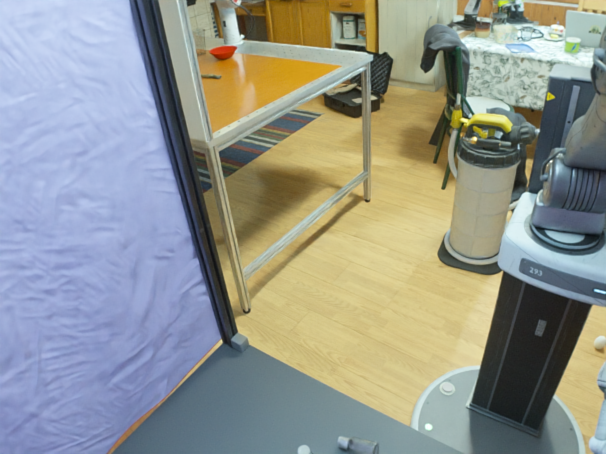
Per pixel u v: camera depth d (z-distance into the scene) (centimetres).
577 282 74.5
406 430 82.2
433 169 305.6
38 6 52.3
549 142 84.7
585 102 77.2
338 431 83.4
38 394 66.9
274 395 91.0
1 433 63.2
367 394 172.8
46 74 55.7
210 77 220.6
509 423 131.5
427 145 334.7
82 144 62.9
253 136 372.6
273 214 278.4
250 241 258.4
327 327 202.1
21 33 51.5
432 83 414.2
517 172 265.8
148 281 80.7
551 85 79.1
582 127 63.4
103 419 80.3
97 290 71.6
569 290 76.1
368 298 214.3
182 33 138.3
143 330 82.3
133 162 71.3
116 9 61.2
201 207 81.9
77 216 65.1
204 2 411.4
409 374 178.3
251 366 97.3
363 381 177.7
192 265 89.5
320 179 307.5
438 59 406.7
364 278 225.6
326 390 90.9
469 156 196.1
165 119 71.9
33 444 68.3
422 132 353.2
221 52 252.5
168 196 79.5
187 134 74.2
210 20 423.7
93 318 72.7
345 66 217.7
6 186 55.7
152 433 85.8
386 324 200.4
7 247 58.0
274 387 92.5
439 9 378.4
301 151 343.8
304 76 210.0
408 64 418.7
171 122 70.8
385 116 384.0
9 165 55.2
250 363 98.0
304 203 285.3
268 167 327.8
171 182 79.1
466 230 216.4
